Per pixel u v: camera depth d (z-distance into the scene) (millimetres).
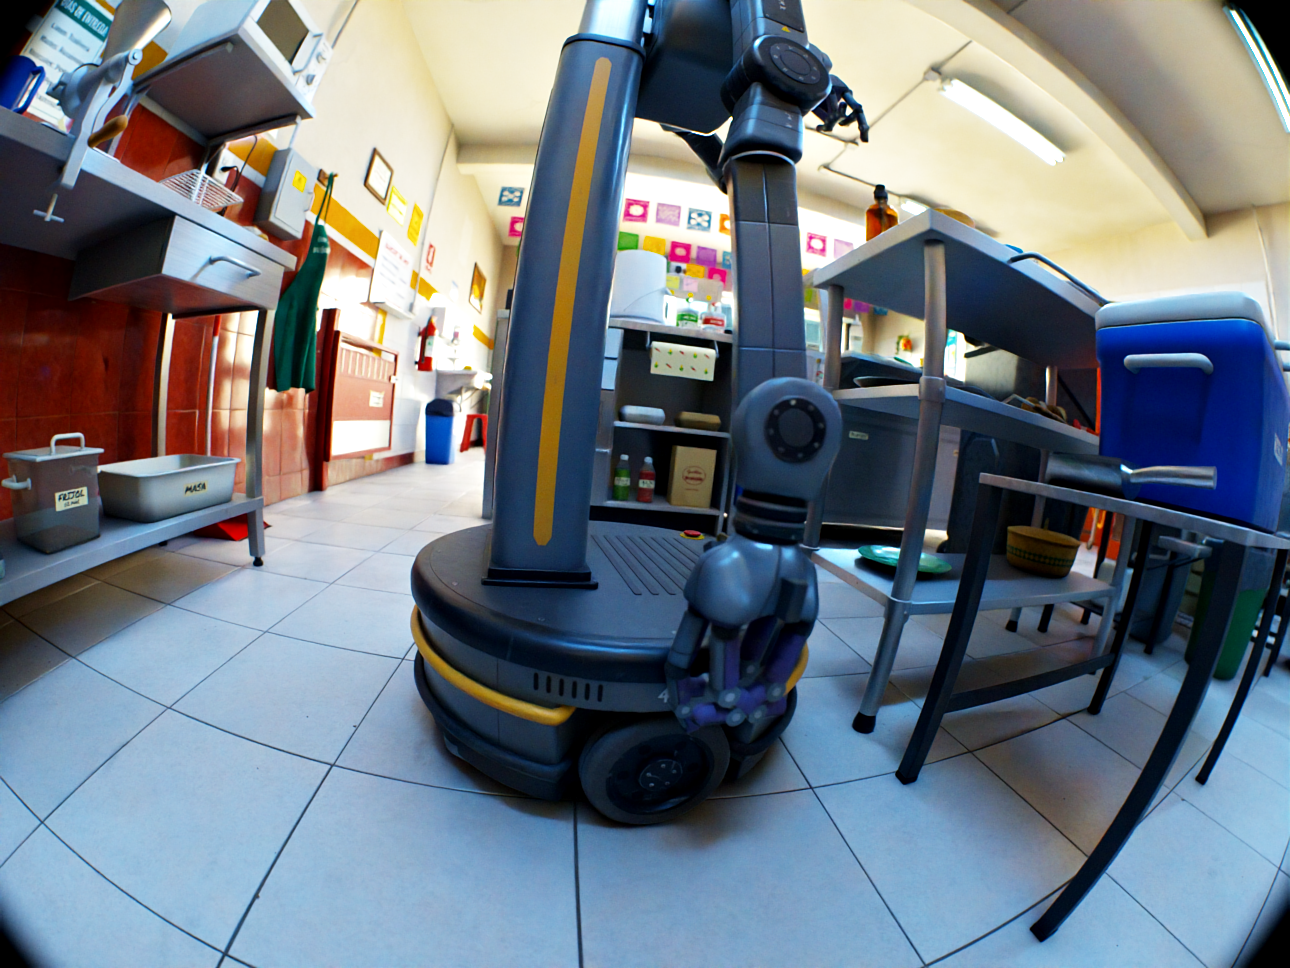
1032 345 924
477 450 5780
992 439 1554
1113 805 365
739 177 395
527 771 447
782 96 375
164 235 515
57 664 352
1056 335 792
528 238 511
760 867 418
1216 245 1316
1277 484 223
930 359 616
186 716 440
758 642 415
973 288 721
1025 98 1578
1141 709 588
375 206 2285
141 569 819
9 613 349
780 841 459
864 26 1577
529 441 538
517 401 532
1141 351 353
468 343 5255
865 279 841
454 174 3505
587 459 569
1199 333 254
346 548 1375
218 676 564
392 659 788
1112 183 1835
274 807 367
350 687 666
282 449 1841
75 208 309
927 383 620
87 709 324
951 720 707
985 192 2872
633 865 419
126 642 523
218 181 941
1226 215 1096
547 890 370
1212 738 379
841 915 334
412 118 2340
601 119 489
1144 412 362
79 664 392
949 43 1446
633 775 472
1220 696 498
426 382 3955
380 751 535
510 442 540
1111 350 405
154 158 633
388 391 2954
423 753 555
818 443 339
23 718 206
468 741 476
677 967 285
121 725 345
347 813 406
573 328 530
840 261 838
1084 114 1267
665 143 3402
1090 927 190
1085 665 590
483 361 6220
